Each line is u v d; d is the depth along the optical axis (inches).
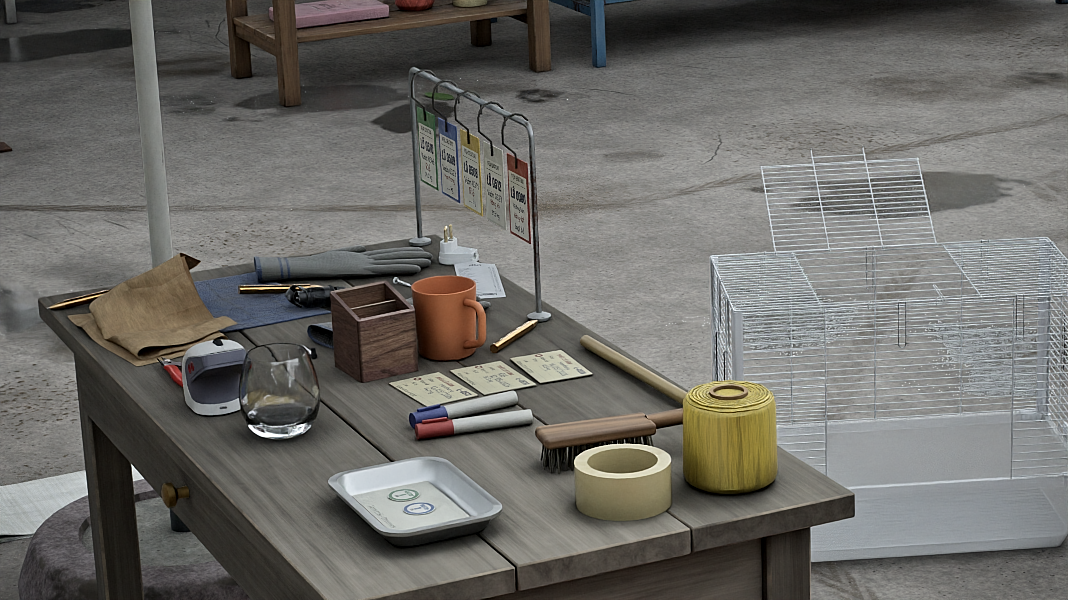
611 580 108.87
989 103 298.59
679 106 303.39
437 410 120.58
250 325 136.18
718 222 255.55
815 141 284.89
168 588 159.51
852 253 243.55
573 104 306.59
